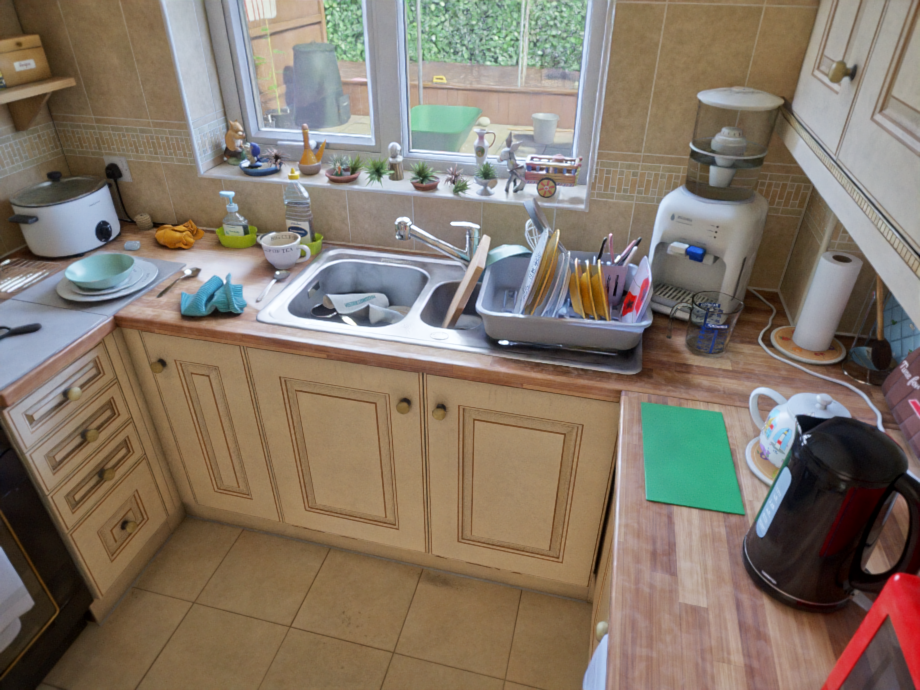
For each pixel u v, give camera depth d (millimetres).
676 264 1654
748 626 895
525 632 1859
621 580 960
